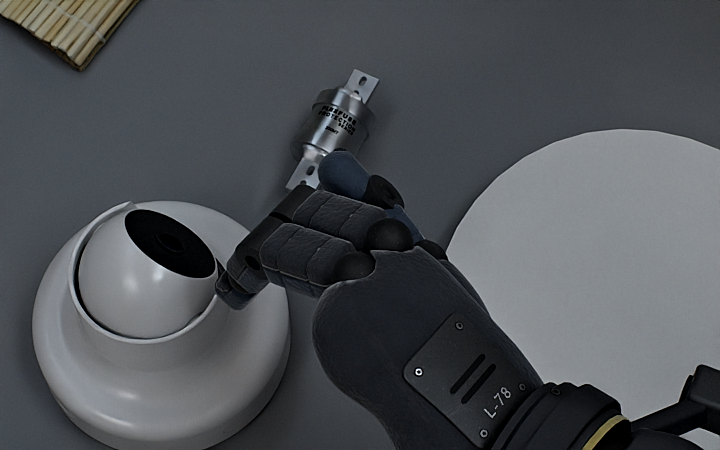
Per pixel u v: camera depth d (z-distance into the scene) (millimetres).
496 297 888
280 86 938
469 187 914
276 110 933
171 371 836
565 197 906
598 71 938
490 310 884
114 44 950
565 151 908
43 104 937
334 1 957
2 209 915
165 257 809
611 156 909
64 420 870
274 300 861
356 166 754
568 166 907
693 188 905
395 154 922
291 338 884
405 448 696
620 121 926
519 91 934
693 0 954
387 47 946
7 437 867
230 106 934
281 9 956
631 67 939
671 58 940
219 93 937
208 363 843
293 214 741
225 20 954
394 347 696
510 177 902
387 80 938
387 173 918
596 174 908
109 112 935
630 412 864
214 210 883
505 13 952
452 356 700
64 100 938
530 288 890
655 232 900
